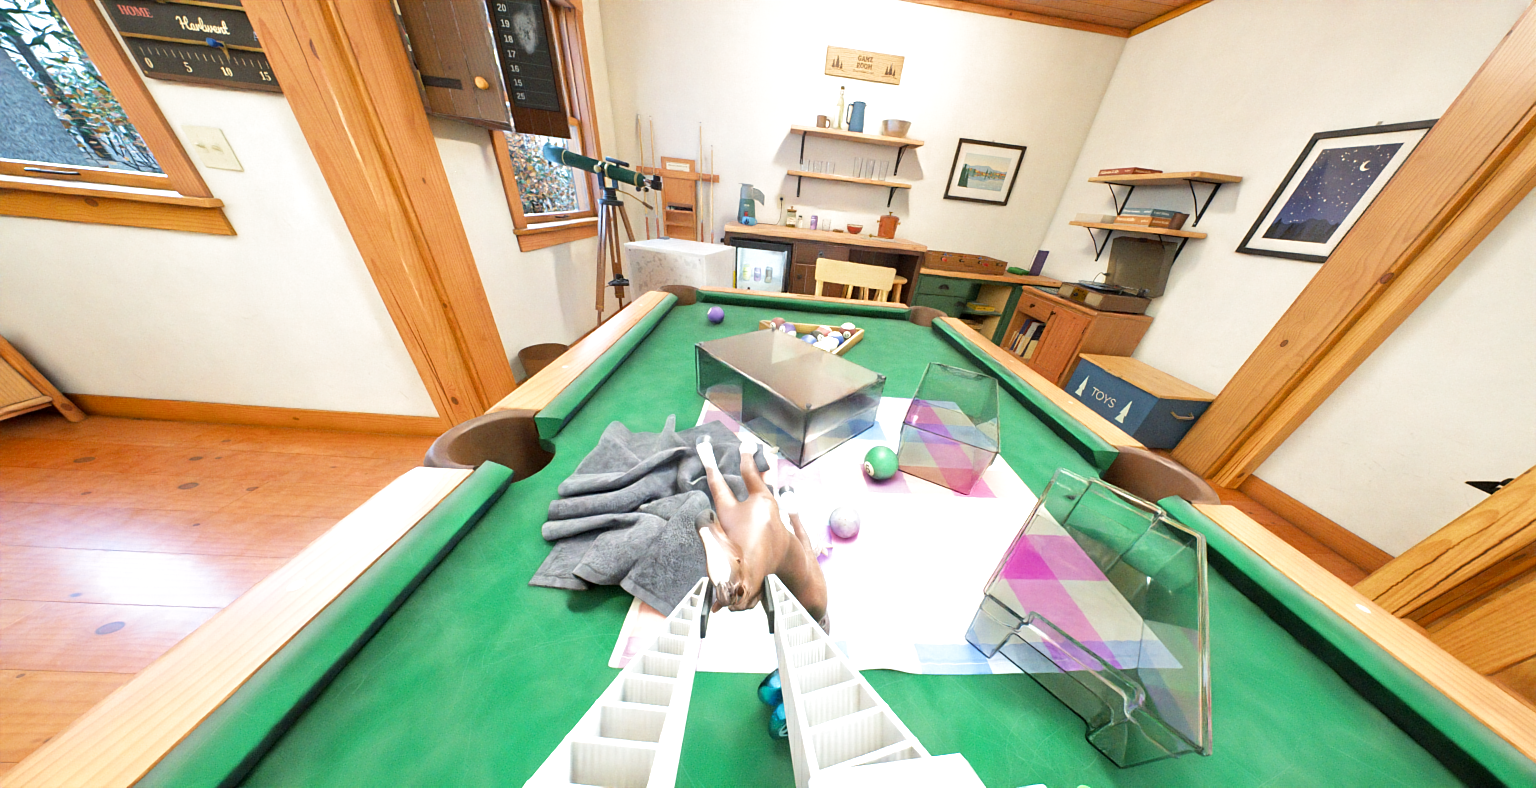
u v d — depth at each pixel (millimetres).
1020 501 579
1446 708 323
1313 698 361
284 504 1295
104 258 1271
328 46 981
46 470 1307
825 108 2944
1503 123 1228
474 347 1519
